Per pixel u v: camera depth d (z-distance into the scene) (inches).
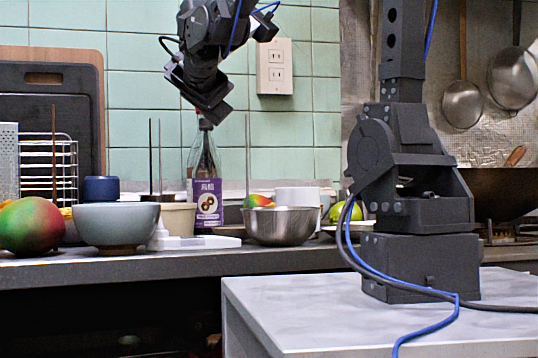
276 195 51.85
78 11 59.69
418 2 31.02
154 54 61.73
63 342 52.38
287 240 45.14
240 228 49.41
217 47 47.94
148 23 61.61
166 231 44.93
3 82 55.26
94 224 41.01
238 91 64.18
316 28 66.82
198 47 45.59
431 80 70.74
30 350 51.50
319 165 66.64
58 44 59.10
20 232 40.69
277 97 65.40
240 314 31.14
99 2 60.27
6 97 55.24
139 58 61.29
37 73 56.82
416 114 30.86
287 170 65.58
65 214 47.25
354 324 24.84
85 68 57.47
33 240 41.10
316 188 51.39
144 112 61.35
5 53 56.07
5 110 55.14
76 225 42.09
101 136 58.29
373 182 30.39
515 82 70.73
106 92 60.32
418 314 26.43
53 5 59.04
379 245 29.36
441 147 31.58
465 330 23.54
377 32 67.98
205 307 62.30
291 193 50.83
